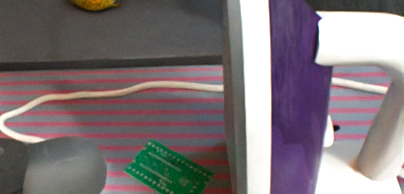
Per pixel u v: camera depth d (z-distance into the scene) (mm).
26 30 708
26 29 709
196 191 462
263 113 307
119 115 538
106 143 519
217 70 551
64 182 117
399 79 315
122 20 681
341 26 292
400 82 318
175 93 542
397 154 375
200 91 537
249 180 342
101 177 123
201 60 619
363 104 486
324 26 293
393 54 293
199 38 630
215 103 523
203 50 616
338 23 293
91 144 125
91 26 686
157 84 547
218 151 486
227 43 310
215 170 474
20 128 555
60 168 117
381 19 293
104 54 647
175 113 525
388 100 347
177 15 665
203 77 548
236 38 283
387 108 351
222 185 463
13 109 575
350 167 419
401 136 358
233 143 346
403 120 345
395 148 370
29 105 566
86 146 123
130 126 526
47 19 714
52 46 676
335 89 504
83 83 578
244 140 319
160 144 503
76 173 118
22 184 113
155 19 669
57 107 563
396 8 1716
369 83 500
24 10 738
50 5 733
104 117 541
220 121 507
